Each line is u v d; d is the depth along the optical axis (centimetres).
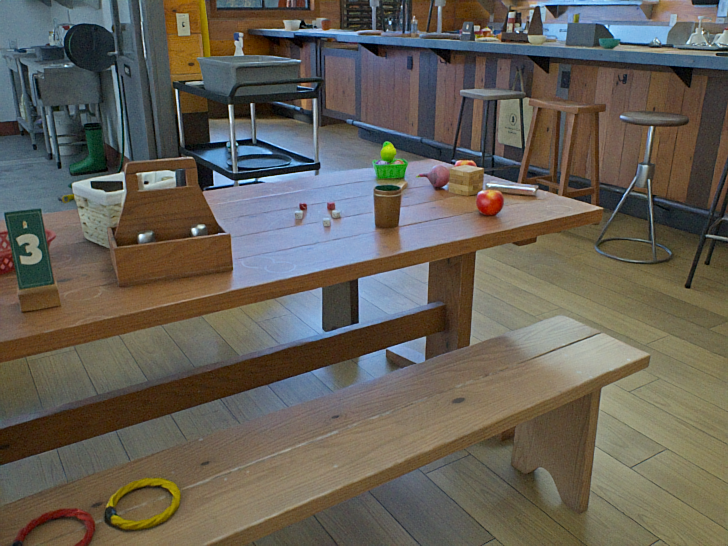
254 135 415.7
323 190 211.9
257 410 230.4
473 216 185.4
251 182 407.7
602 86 445.7
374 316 300.7
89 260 153.1
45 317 124.8
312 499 122.9
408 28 618.1
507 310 306.7
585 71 454.9
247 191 210.8
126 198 140.2
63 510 118.0
